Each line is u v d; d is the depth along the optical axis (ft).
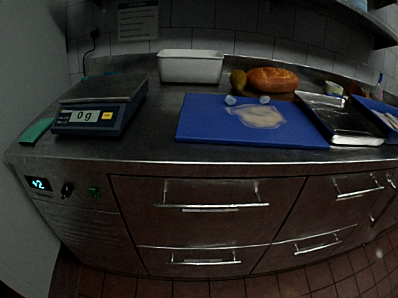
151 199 1.611
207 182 1.516
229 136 1.567
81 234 1.987
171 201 1.628
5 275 0.930
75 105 1.602
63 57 2.566
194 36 2.922
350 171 1.506
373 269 2.723
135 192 1.563
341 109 2.301
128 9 2.560
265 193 1.619
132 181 1.494
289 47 3.003
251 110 1.979
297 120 1.884
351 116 2.139
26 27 1.433
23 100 1.769
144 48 2.988
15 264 1.232
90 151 1.400
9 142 1.552
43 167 1.367
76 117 1.531
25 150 1.336
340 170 1.486
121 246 2.111
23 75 1.676
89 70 3.036
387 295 1.798
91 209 1.721
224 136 1.564
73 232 1.979
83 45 2.826
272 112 1.980
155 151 1.446
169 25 2.798
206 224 1.830
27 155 1.293
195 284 3.118
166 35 2.890
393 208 2.275
